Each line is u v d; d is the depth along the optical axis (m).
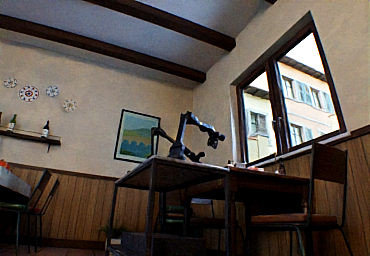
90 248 2.871
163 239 1.070
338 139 1.526
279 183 1.538
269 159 2.305
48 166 3.022
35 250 2.156
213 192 2.077
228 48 3.270
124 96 3.868
